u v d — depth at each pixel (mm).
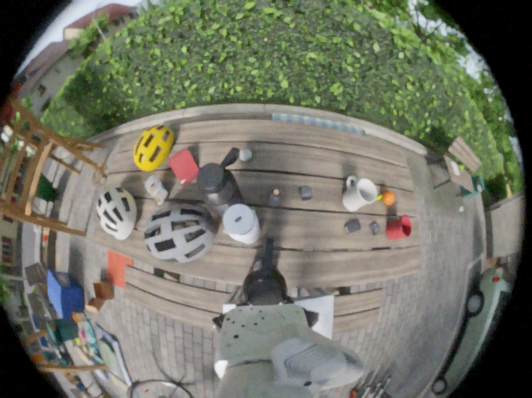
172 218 417
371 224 520
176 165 572
